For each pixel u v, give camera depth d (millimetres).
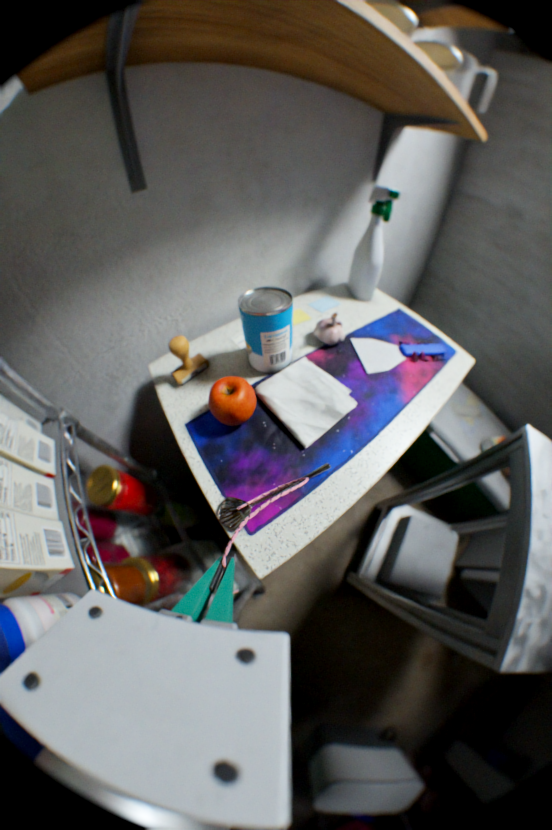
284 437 283
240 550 209
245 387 258
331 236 419
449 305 804
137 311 290
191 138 140
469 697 340
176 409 300
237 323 411
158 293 295
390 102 139
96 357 285
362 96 140
